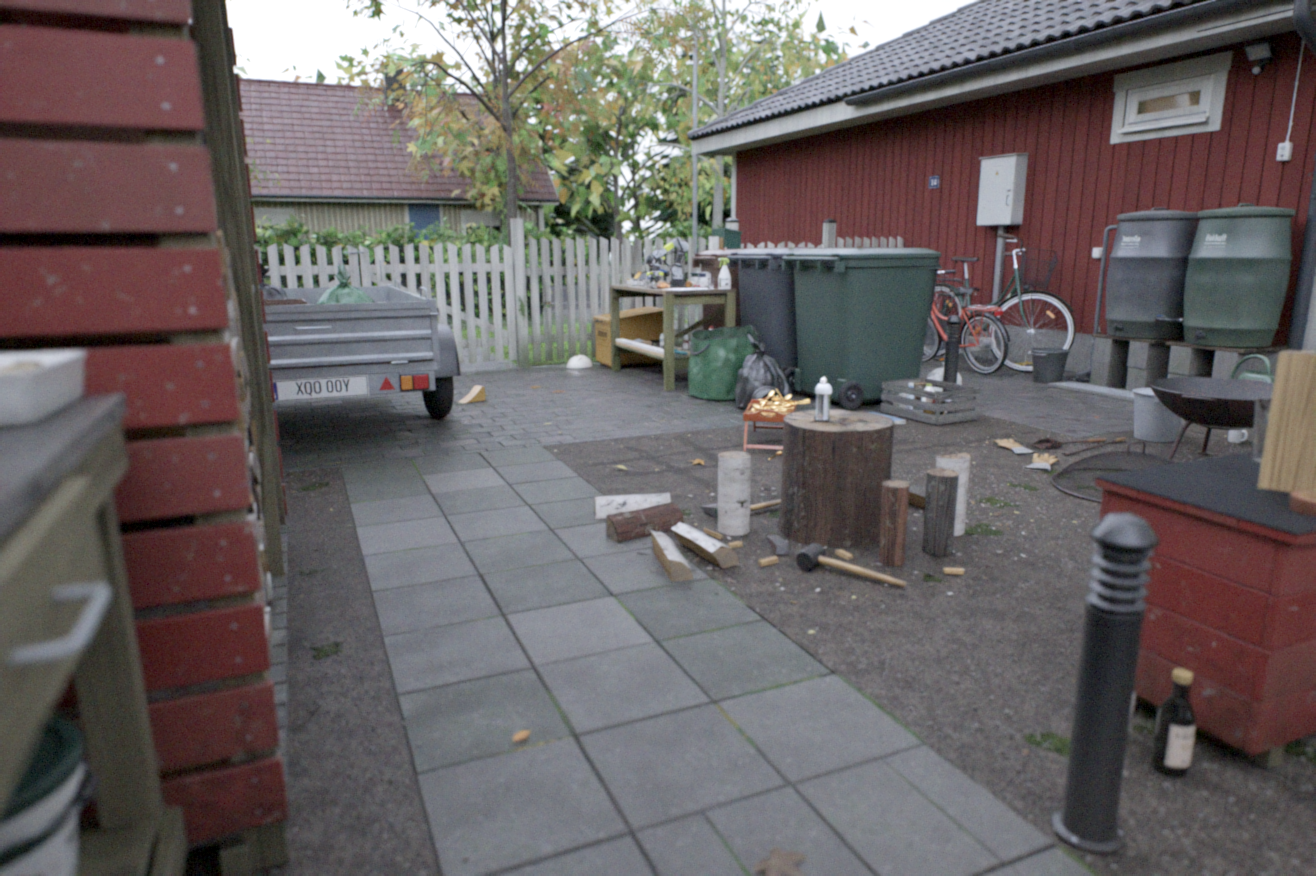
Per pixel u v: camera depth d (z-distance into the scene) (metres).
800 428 3.048
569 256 7.640
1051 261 7.401
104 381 1.225
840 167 10.050
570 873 1.479
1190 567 1.786
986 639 2.358
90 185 1.171
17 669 0.600
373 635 2.401
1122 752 1.497
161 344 1.375
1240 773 1.752
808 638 2.359
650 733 1.903
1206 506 1.734
